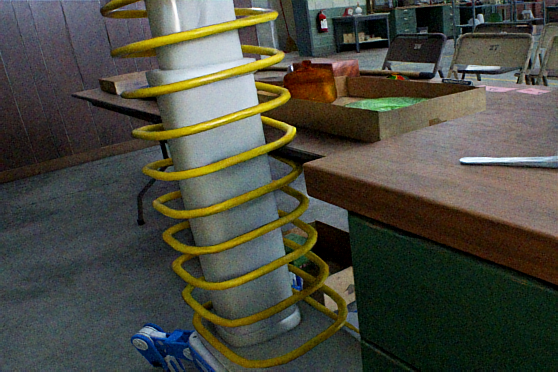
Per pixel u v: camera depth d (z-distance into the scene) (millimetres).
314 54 9509
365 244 345
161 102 826
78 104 3439
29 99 3243
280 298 1030
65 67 3314
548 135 373
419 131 420
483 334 284
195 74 780
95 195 2843
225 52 808
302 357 970
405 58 3027
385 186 307
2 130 3201
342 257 1826
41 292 1809
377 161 353
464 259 276
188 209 918
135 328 1540
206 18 772
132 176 3127
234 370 928
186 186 881
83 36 3318
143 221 2356
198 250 853
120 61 3515
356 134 922
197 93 800
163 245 2114
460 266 279
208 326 1103
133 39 3518
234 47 818
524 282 247
